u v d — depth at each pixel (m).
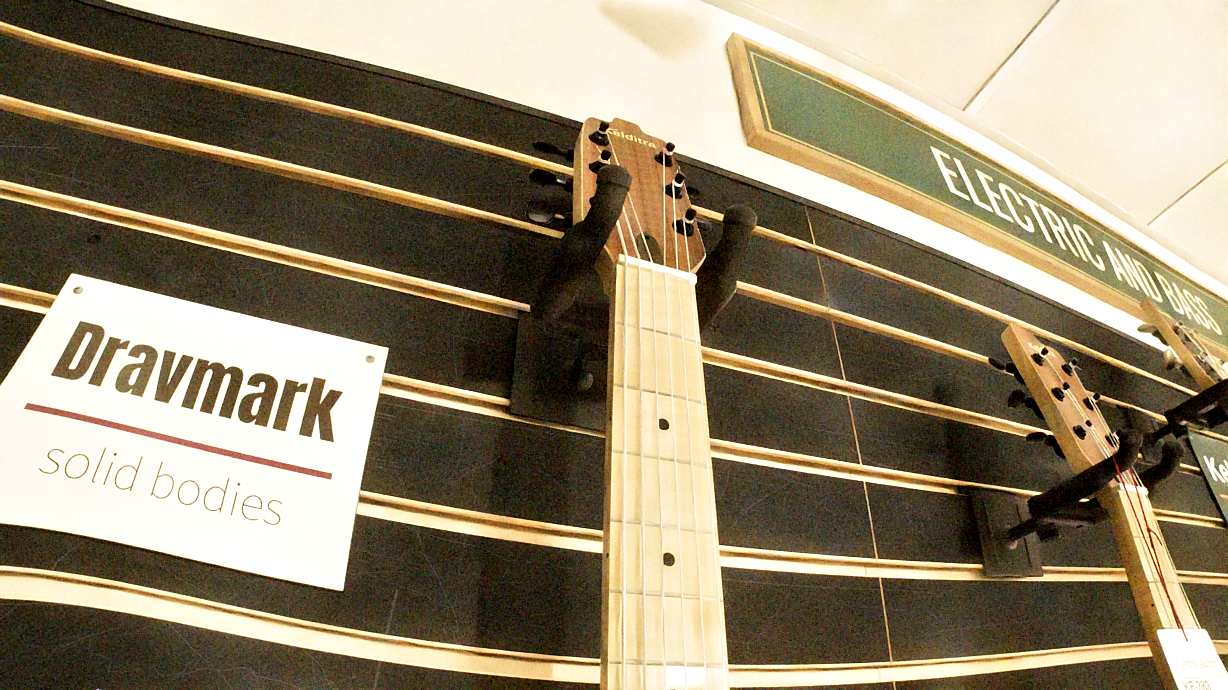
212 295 0.373
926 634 0.446
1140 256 1.139
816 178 0.753
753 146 0.729
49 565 0.261
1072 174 1.162
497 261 0.479
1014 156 1.118
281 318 0.386
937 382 0.608
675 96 0.731
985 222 0.861
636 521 0.263
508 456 0.401
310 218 0.434
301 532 0.322
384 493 0.357
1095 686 0.481
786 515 0.457
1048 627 0.496
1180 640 0.337
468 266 0.466
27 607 0.250
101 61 0.444
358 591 0.322
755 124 0.726
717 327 0.529
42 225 0.344
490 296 0.460
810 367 0.547
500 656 0.346
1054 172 1.155
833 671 0.418
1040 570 0.525
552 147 0.441
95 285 0.337
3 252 0.326
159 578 0.280
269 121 0.464
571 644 0.352
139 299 0.346
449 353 0.423
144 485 0.296
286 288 0.398
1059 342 0.793
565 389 0.439
